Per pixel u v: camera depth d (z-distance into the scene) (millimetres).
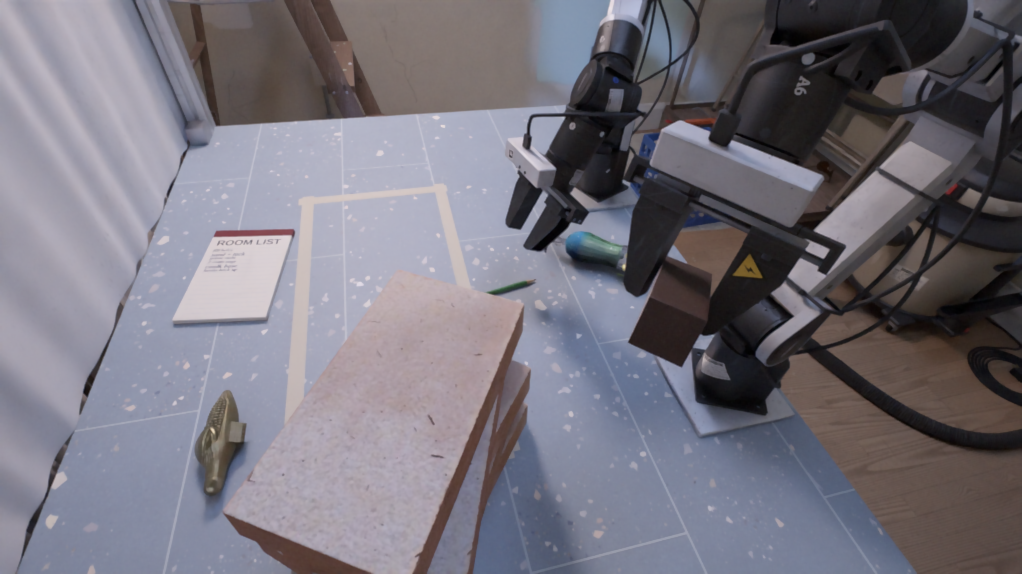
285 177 966
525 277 797
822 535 532
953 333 1618
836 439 1430
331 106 2269
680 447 598
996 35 345
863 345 1692
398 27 2101
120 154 763
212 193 917
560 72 2412
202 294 725
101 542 493
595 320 738
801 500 559
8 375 494
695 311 313
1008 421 1502
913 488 1335
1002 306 1539
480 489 386
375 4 2021
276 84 2147
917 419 1445
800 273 532
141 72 882
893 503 1303
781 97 293
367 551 314
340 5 1994
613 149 908
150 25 904
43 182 590
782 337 525
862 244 496
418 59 2213
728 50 2552
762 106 299
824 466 589
